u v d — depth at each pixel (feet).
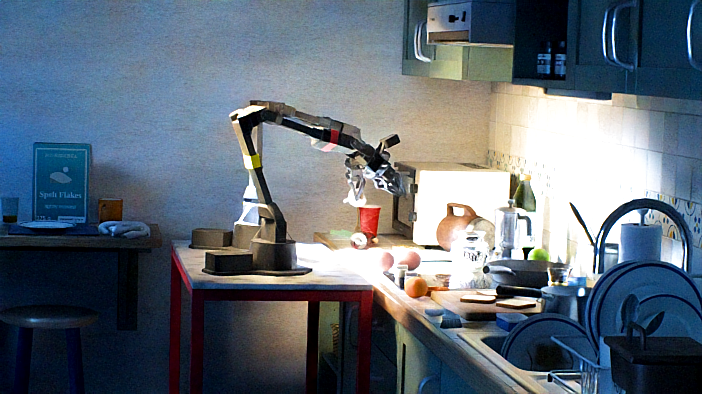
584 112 14.231
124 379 17.320
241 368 17.532
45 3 16.784
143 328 17.302
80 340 16.659
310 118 15.329
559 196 14.956
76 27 16.865
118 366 17.295
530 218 15.198
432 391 11.727
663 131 12.224
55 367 17.176
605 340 8.365
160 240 15.920
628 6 9.861
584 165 14.206
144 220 17.191
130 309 17.218
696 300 9.635
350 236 17.153
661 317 8.737
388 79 17.502
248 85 17.244
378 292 13.442
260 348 17.547
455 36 14.466
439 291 12.856
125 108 17.040
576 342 11.190
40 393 17.175
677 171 11.893
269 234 13.695
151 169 17.151
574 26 11.134
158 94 17.086
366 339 13.190
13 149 16.875
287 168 17.405
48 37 16.824
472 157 17.750
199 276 13.259
